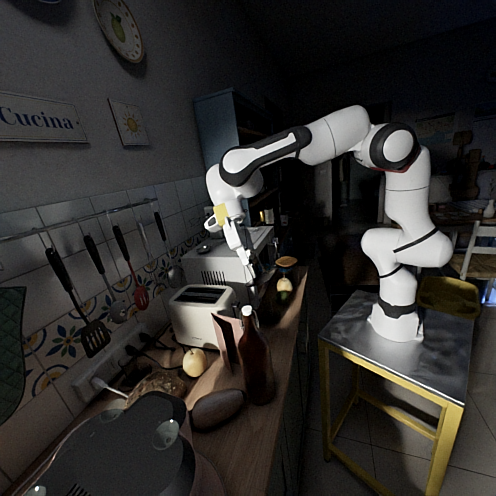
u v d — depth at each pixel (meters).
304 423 1.222
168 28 1.094
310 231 4.710
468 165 3.056
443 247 0.626
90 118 0.732
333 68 3.793
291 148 0.559
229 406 0.576
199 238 1.307
